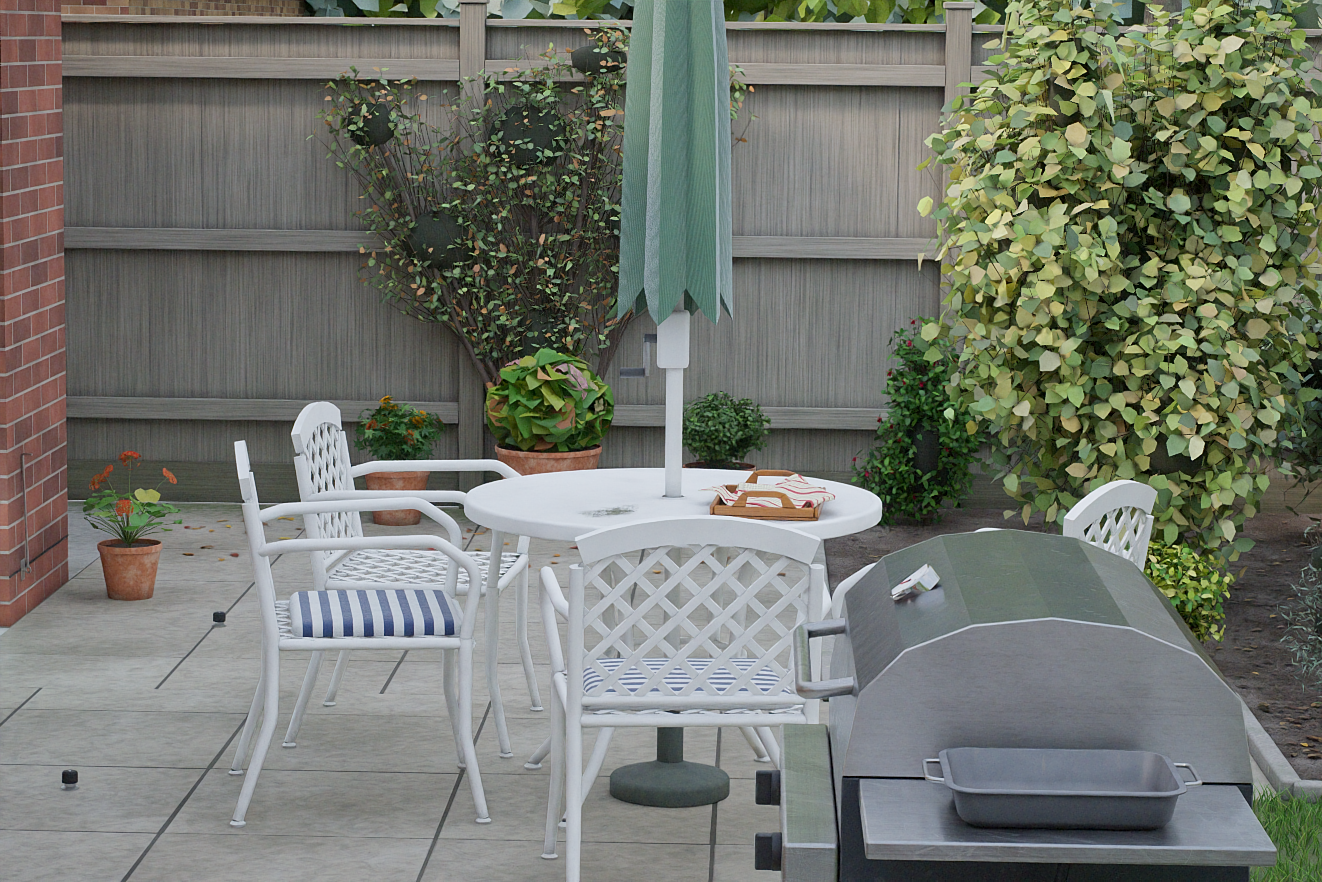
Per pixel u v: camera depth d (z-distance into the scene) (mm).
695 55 6914
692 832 6868
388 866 6552
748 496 6814
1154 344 8786
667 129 6905
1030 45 9228
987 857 3470
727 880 6474
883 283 11402
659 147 6911
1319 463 10803
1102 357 8882
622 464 11523
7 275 9018
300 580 9954
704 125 6924
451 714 7407
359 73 11297
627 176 6993
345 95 11215
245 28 11357
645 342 7078
